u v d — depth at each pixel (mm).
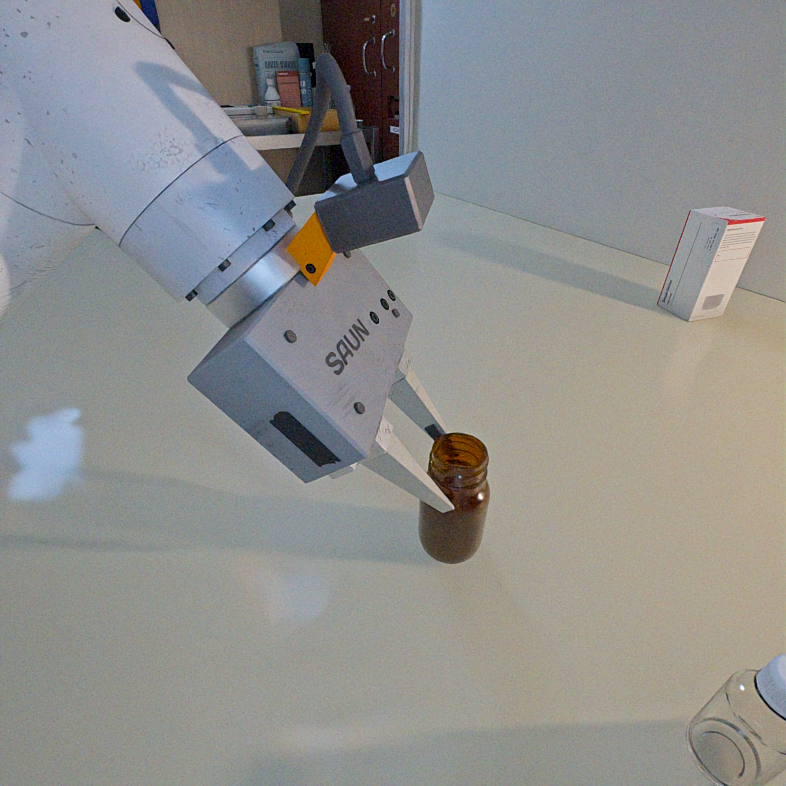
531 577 324
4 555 342
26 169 184
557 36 875
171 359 571
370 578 325
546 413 477
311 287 233
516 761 239
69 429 461
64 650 286
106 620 301
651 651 283
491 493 388
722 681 269
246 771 236
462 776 234
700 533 354
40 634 294
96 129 174
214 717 256
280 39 1846
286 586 320
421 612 304
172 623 299
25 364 564
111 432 457
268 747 244
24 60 163
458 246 922
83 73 168
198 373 202
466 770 236
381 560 336
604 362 558
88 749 244
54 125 173
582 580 322
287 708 259
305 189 2185
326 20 1839
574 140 910
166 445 441
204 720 255
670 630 293
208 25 1716
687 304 640
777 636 290
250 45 1808
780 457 422
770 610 304
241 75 1842
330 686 268
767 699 197
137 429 461
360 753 242
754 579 322
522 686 268
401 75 1256
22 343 607
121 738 248
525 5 913
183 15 1669
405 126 1313
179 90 187
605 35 801
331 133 1613
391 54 1533
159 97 180
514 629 295
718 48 672
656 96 761
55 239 214
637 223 852
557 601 310
